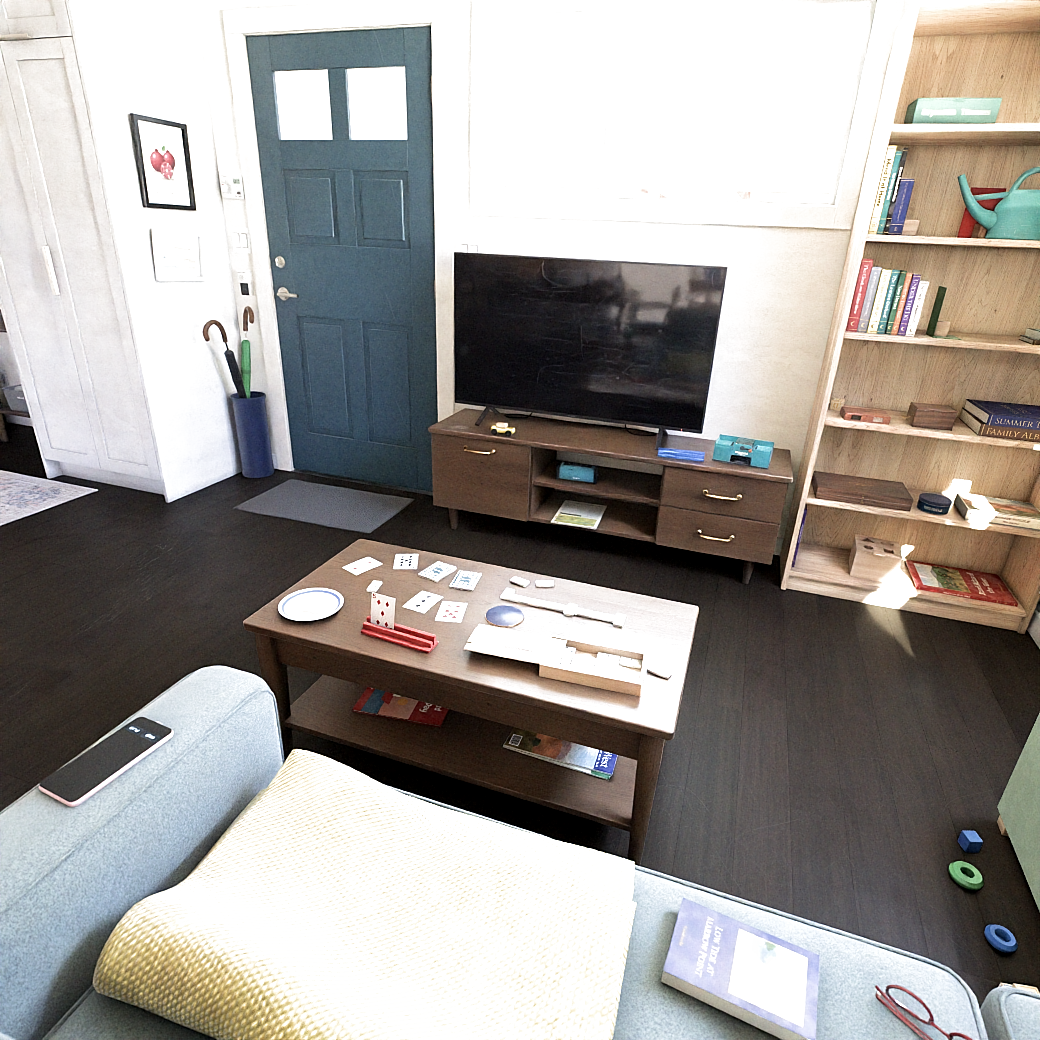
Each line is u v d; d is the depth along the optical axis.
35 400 3.232
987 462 2.510
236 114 2.992
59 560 2.613
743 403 2.749
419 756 1.543
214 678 1.051
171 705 0.986
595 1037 0.698
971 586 2.515
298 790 0.974
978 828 1.578
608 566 2.763
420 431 3.314
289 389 3.483
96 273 2.821
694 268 2.442
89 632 2.169
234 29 2.851
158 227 2.887
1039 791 1.418
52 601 2.334
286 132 2.980
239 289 3.354
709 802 1.617
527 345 2.764
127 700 1.871
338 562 1.788
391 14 2.622
